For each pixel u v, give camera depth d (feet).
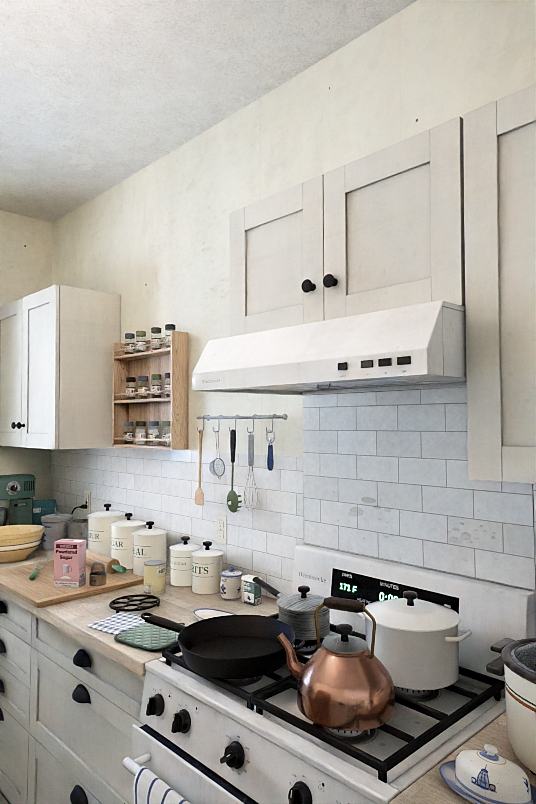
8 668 7.540
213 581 6.926
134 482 9.025
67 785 6.239
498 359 3.758
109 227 9.825
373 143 5.866
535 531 4.608
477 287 3.873
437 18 5.381
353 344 4.105
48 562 8.295
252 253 5.562
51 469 11.252
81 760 6.075
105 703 5.709
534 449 3.583
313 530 6.303
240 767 4.005
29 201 10.421
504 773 3.128
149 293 8.871
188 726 4.448
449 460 5.153
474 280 3.890
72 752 6.222
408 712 4.203
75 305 8.944
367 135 5.923
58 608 6.449
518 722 3.428
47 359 8.974
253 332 5.489
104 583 7.125
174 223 8.417
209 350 5.441
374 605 4.677
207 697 4.358
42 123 7.737
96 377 9.144
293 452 6.579
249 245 5.596
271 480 6.798
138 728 4.817
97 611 6.329
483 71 5.043
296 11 5.666
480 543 4.932
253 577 6.559
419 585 5.158
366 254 4.576
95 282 10.154
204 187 7.909
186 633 4.977
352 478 5.931
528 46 4.772
